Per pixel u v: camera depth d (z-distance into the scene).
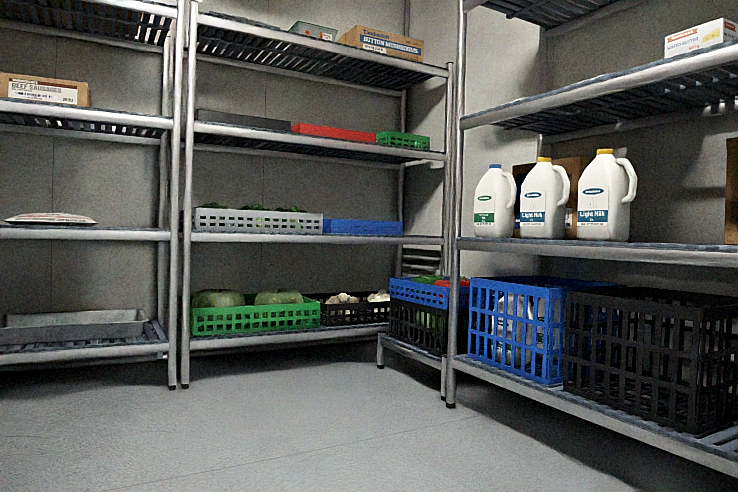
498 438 1.479
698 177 1.449
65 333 1.717
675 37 1.078
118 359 2.151
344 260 2.712
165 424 1.510
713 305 1.324
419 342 1.990
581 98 1.267
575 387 1.354
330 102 2.640
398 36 2.332
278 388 1.901
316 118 2.604
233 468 1.245
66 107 1.634
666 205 1.535
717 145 1.402
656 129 1.565
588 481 1.218
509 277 1.778
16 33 1.941
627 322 1.181
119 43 2.081
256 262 2.470
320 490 1.152
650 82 1.109
